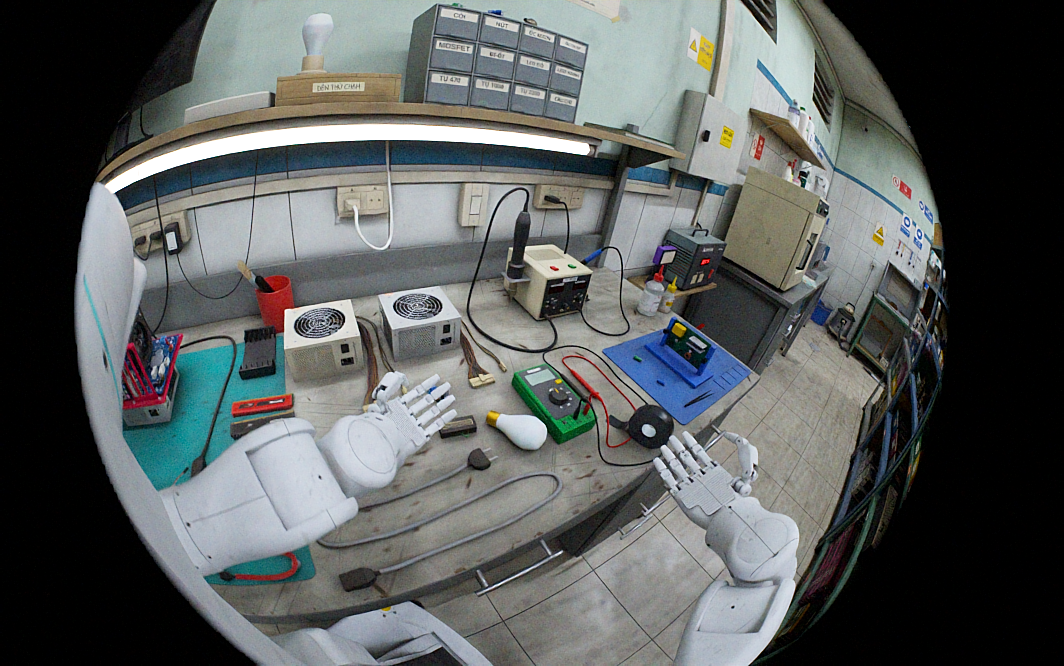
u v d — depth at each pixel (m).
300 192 0.681
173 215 0.492
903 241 2.136
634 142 0.795
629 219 1.310
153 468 0.310
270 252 0.708
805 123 1.472
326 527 0.198
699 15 0.901
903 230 2.097
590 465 0.549
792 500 1.291
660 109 1.082
